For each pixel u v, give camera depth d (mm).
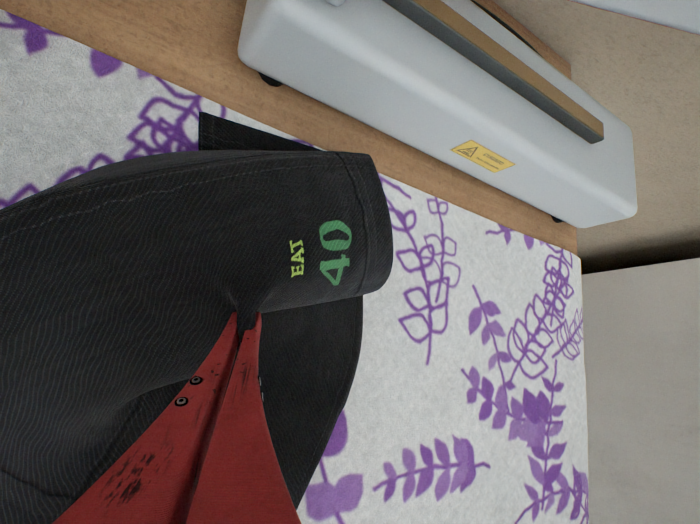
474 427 301
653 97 509
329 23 209
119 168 167
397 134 285
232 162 179
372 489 249
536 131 296
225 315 174
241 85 245
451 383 295
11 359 148
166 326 166
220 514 95
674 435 782
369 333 264
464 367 305
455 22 246
